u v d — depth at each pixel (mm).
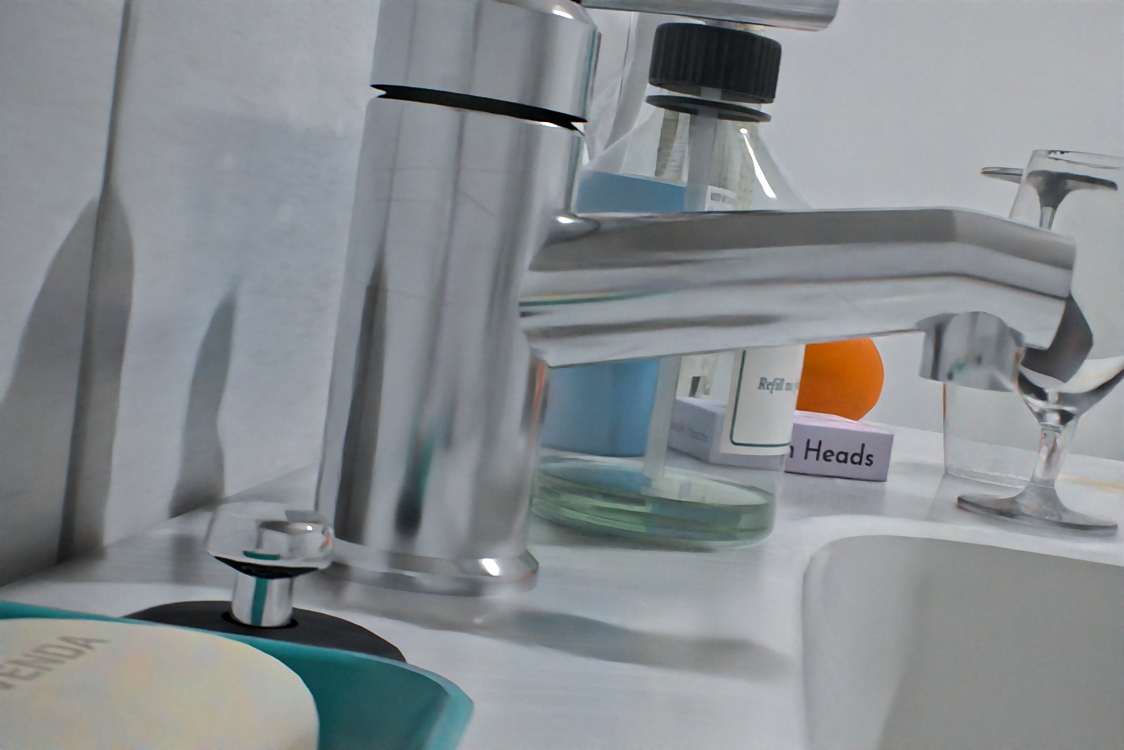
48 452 340
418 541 364
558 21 359
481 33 354
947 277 364
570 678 311
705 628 371
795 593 440
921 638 589
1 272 307
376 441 364
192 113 389
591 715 289
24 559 337
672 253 365
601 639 345
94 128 338
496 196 359
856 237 365
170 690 171
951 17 2535
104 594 319
